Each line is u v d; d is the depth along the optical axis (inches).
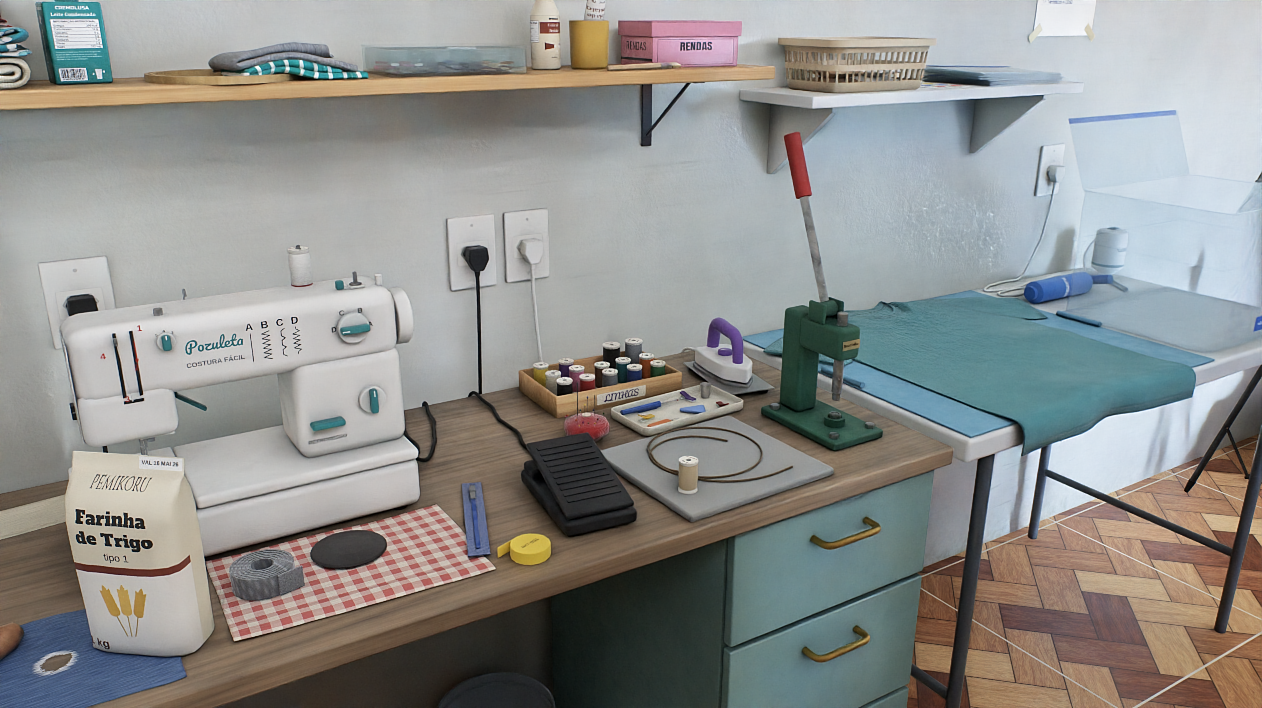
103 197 52.12
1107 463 114.64
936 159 85.02
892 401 65.01
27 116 49.33
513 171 64.24
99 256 52.60
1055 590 97.16
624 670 63.81
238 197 55.70
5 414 52.56
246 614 41.37
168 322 42.92
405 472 49.16
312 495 46.87
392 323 48.29
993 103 83.96
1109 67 94.07
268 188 56.43
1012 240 93.68
